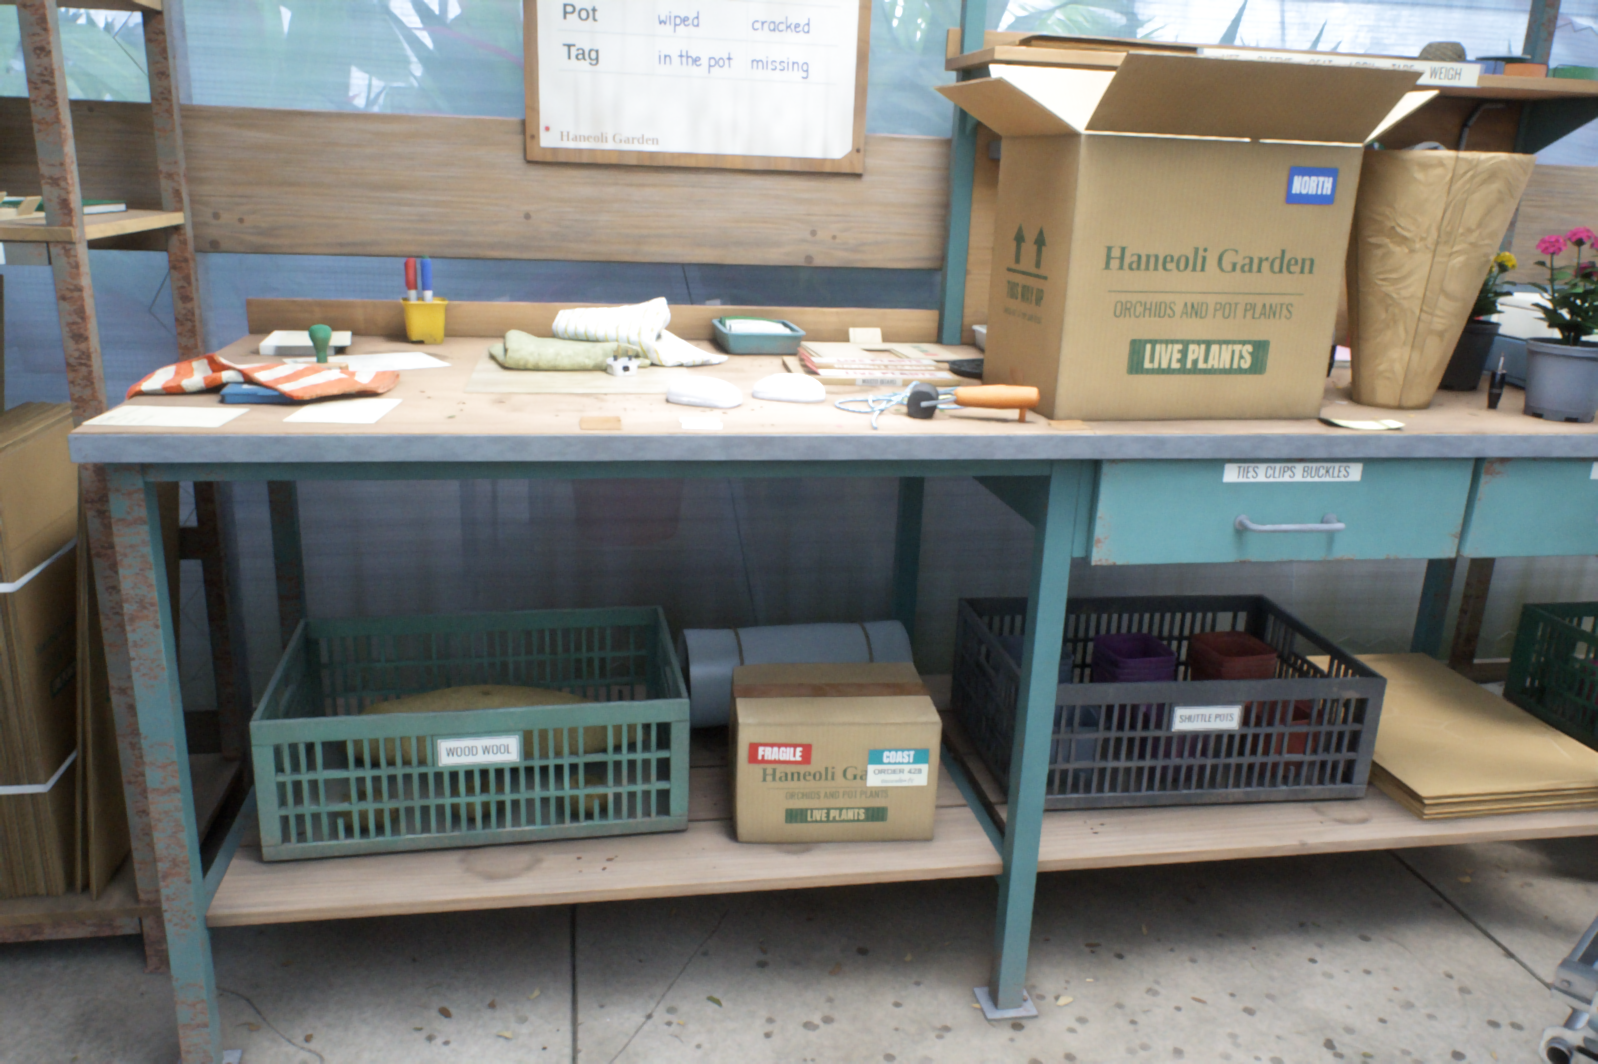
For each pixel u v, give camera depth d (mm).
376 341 2038
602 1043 1728
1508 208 1661
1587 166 2456
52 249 1539
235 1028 1730
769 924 2014
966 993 1864
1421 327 1718
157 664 1453
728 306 2201
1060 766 1902
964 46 2105
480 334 2131
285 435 1366
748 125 2143
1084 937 2012
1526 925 2093
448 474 1448
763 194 2193
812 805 1792
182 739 1512
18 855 1807
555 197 2133
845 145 2182
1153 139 1509
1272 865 2246
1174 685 1886
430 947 1922
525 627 2084
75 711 1888
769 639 2128
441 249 2126
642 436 1436
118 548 1406
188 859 1532
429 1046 1710
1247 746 1939
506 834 1763
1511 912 2129
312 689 2039
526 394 1637
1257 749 1946
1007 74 1770
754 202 2194
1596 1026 1491
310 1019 1753
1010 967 1801
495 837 1761
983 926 2031
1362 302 1758
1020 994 1819
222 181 2035
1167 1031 1798
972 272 2230
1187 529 1613
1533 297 1985
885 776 1789
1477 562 2600
